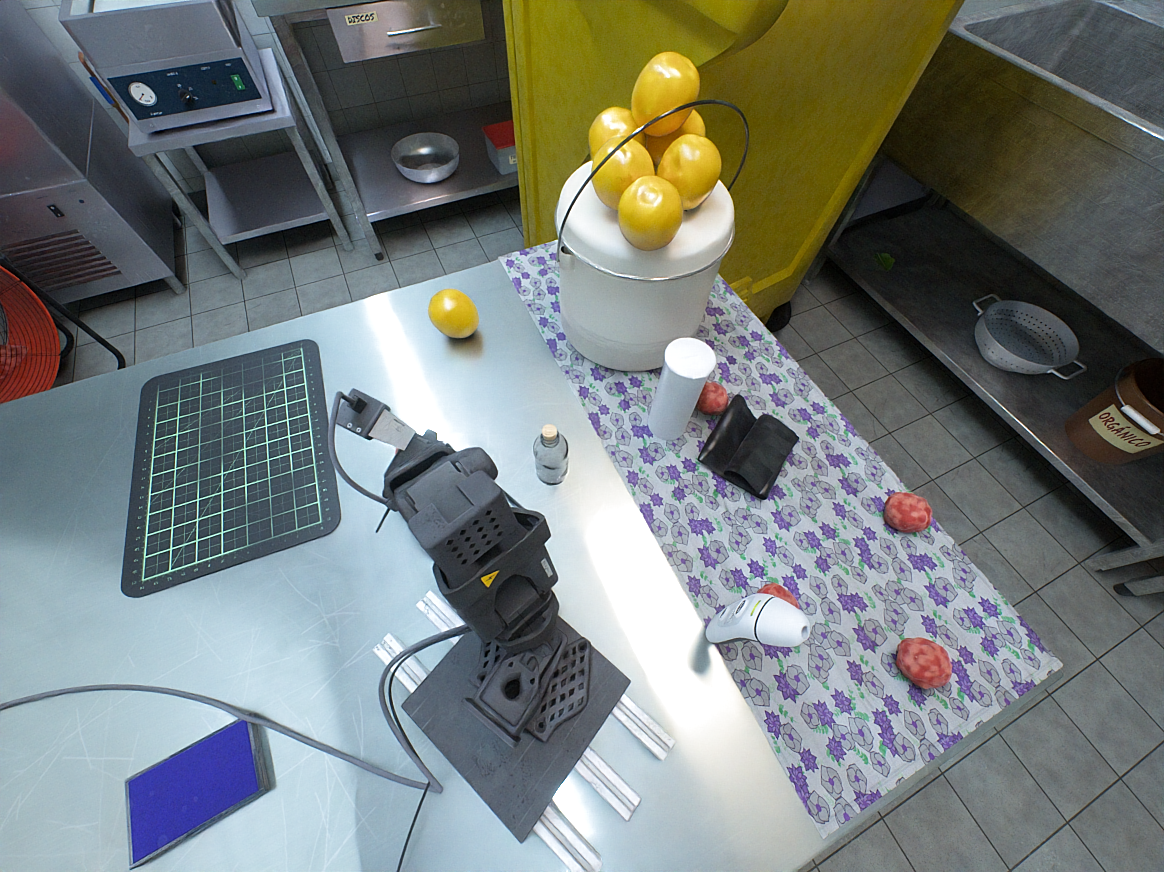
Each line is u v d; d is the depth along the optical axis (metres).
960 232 1.918
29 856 0.375
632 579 0.497
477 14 1.486
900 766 0.418
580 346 0.627
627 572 0.500
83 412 0.586
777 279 1.500
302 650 0.455
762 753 0.421
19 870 0.371
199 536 0.507
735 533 0.524
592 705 0.413
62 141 1.435
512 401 0.609
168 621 0.466
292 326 0.666
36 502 0.525
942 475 1.571
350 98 2.093
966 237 1.902
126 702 0.430
